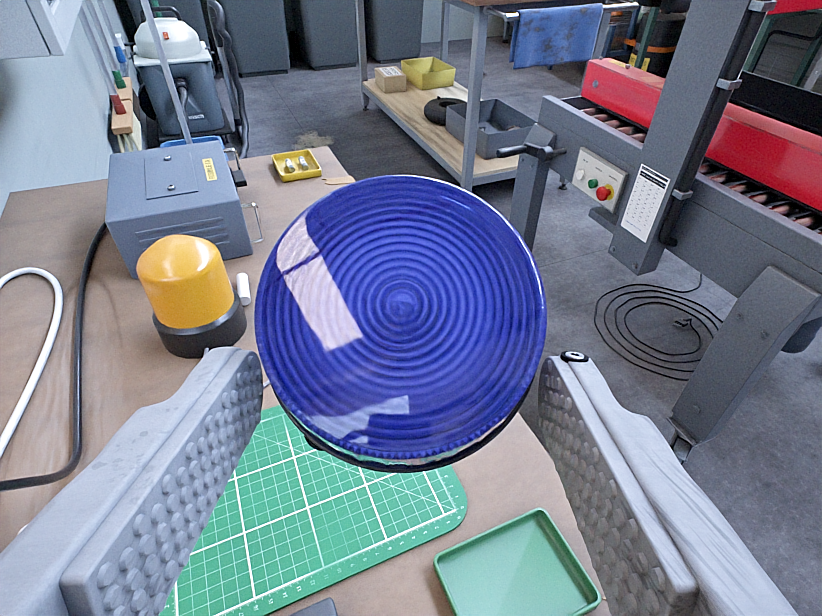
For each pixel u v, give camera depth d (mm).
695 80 931
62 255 656
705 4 880
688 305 1754
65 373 502
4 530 383
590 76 1373
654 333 1650
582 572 356
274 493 405
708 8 877
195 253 475
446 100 2631
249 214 745
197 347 511
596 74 1351
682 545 68
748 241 978
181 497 86
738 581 63
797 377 1515
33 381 487
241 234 640
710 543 68
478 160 2238
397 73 2916
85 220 723
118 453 83
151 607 78
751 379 1014
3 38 620
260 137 2835
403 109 2718
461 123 2337
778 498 1215
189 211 594
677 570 65
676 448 1189
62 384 492
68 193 782
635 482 80
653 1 1127
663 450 87
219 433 102
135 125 1808
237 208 616
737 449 1317
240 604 343
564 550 373
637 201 1133
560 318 1699
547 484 419
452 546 378
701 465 1278
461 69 3936
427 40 4553
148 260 466
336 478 416
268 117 3072
